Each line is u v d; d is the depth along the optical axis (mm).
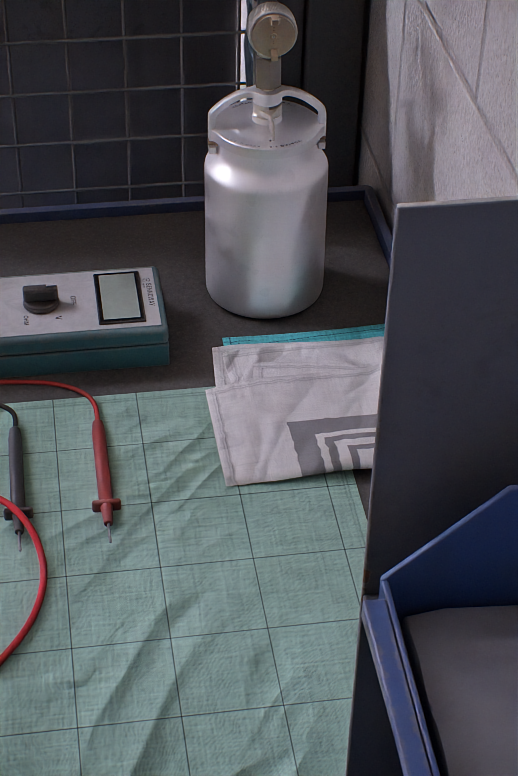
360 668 590
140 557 1019
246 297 1209
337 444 1092
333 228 1331
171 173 1675
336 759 896
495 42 984
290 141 1144
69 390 1153
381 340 1198
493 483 537
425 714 496
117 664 948
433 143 1159
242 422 1119
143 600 989
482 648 511
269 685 937
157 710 921
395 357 493
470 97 1050
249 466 1080
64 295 1186
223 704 925
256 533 1038
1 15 1447
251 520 1048
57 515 1048
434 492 535
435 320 486
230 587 1000
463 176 1084
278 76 1136
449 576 519
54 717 915
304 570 1013
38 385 1157
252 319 1227
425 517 542
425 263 471
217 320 1225
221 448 1101
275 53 1094
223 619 978
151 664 948
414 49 1194
